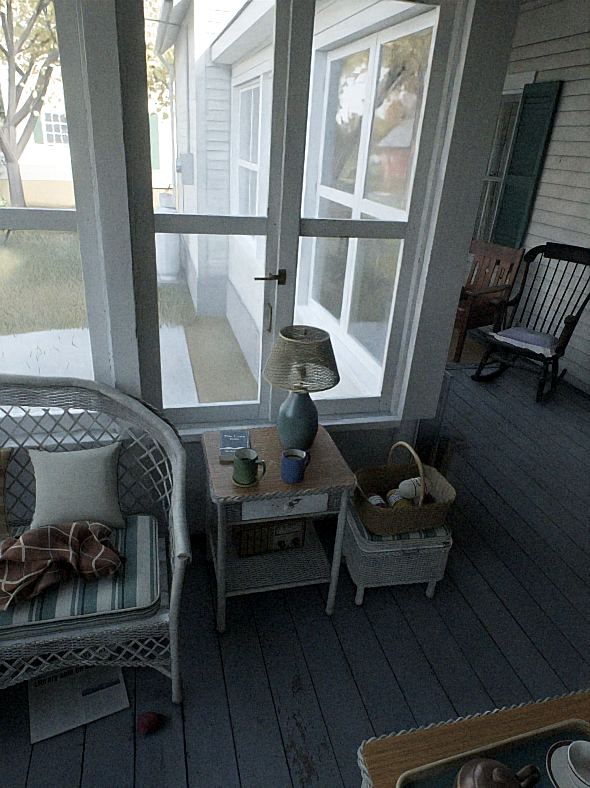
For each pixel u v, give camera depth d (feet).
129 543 5.754
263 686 5.934
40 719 5.418
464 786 3.143
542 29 14.746
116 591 5.153
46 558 5.008
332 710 5.738
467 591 7.414
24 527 5.903
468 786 3.126
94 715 5.491
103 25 4.811
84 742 5.288
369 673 6.168
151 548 5.747
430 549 6.702
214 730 5.463
